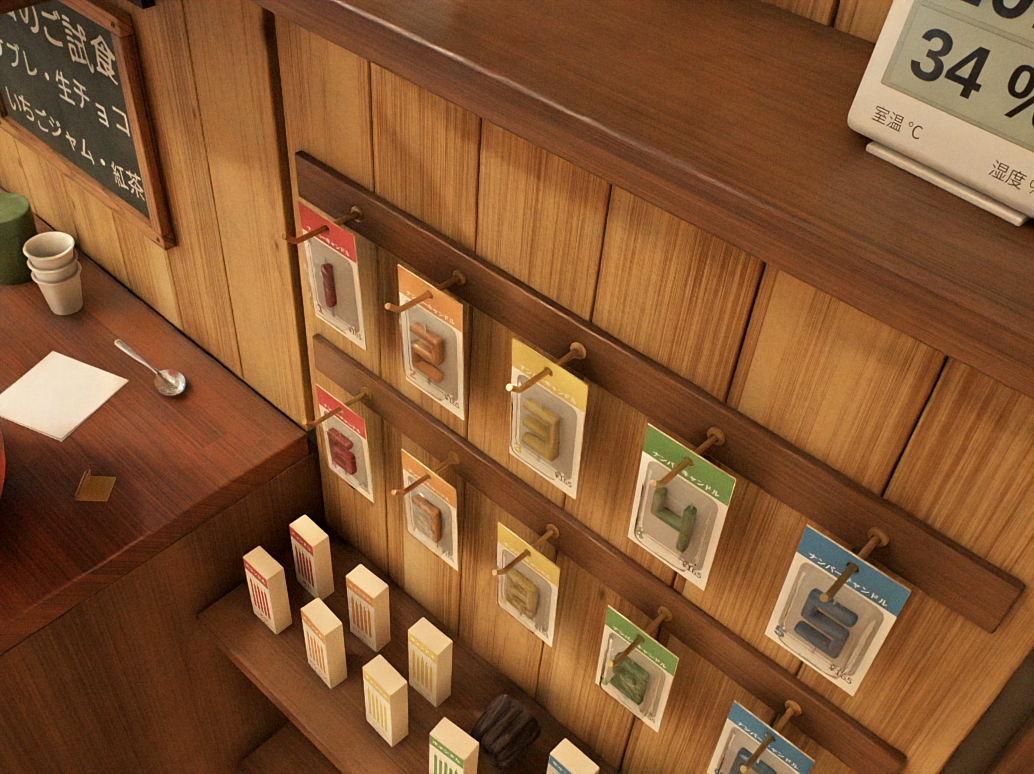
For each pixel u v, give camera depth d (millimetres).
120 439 982
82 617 889
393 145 692
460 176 659
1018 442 472
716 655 707
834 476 553
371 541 1040
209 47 783
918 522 532
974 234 318
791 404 558
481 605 938
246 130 805
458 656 987
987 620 526
